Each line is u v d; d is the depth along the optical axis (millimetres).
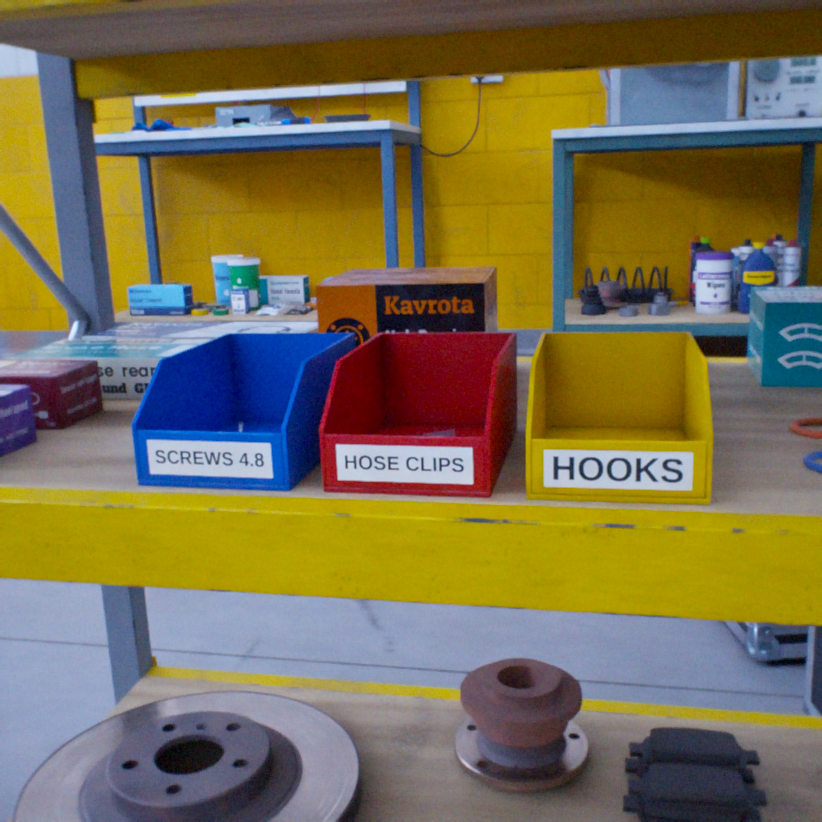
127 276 4183
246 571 577
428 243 3872
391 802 925
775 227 3585
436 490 577
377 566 558
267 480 597
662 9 831
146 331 1017
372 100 3781
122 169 4068
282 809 881
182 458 607
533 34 911
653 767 904
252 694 1083
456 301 822
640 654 1435
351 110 3807
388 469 579
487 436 561
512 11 814
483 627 1539
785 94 3198
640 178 3642
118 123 4022
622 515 536
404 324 834
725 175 3577
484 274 878
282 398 753
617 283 3394
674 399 690
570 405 705
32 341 4359
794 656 1384
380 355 719
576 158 3673
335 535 559
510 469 625
